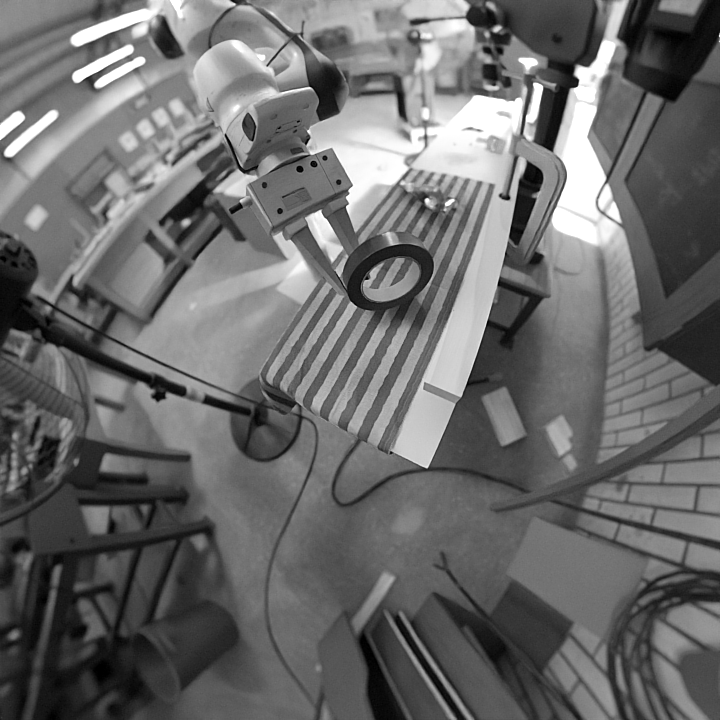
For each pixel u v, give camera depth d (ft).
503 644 1.382
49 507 0.799
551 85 0.489
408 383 0.966
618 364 2.402
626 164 1.187
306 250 0.815
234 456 3.154
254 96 0.494
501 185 1.256
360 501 2.654
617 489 1.549
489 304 0.916
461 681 0.800
